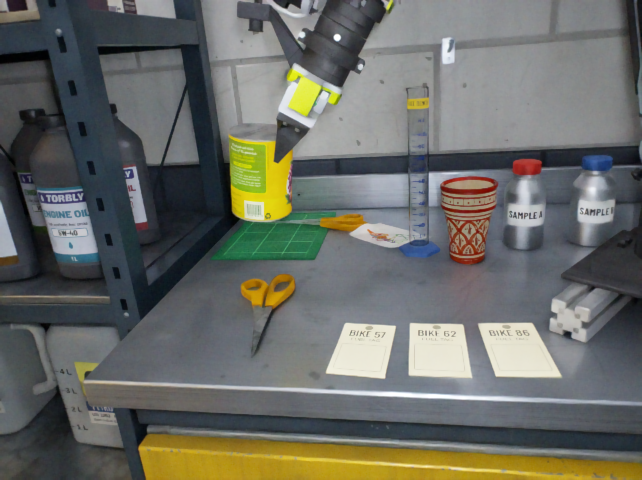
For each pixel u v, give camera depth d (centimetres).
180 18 93.7
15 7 68.8
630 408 44.1
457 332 56.5
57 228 76.5
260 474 56.4
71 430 103.3
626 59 88.7
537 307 60.6
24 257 80.2
